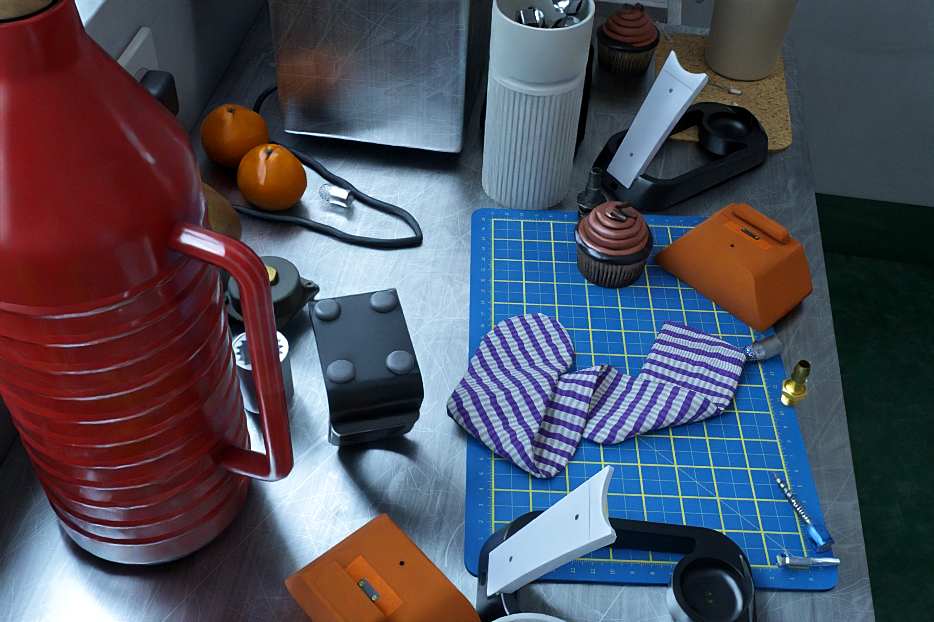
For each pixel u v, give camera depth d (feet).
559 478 2.299
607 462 2.335
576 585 2.125
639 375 2.511
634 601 2.105
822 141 6.510
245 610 2.061
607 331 2.621
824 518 2.261
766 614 2.094
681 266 2.702
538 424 2.329
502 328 2.597
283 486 2.271
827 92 6.261
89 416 1.744
